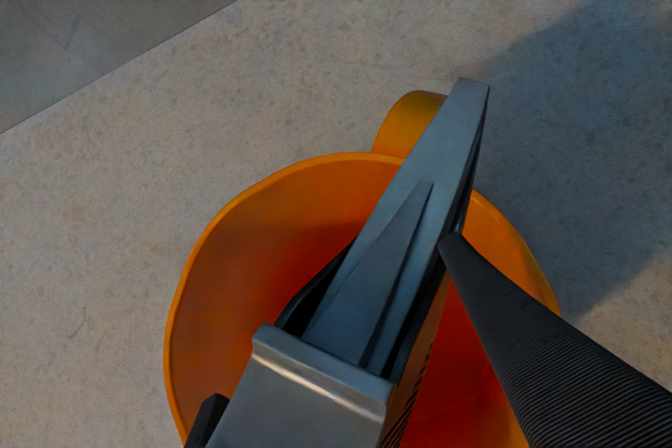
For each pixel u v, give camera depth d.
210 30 0.355
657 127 0.274
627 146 0.277
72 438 0.344
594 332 0.270
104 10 1.321
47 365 0.356
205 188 0.341
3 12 1.412
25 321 0.365
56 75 1.336
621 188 0.275
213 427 0.080
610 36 0.286
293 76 0.334
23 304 0.367
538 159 0.288
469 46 0.306
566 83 0.289
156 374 0.333
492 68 0.301
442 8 0.313
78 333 0.353
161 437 0.327
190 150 0.347
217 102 0.346
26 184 0.380
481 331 0.055
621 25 0.285
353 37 0.326
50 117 0.382
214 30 0.354
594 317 0.271
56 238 0.367
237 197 0.174
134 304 0.344
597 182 0.278
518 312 0.053
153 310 0.340
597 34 0.288
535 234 0.283
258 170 0.332
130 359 0.340
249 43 0.345
